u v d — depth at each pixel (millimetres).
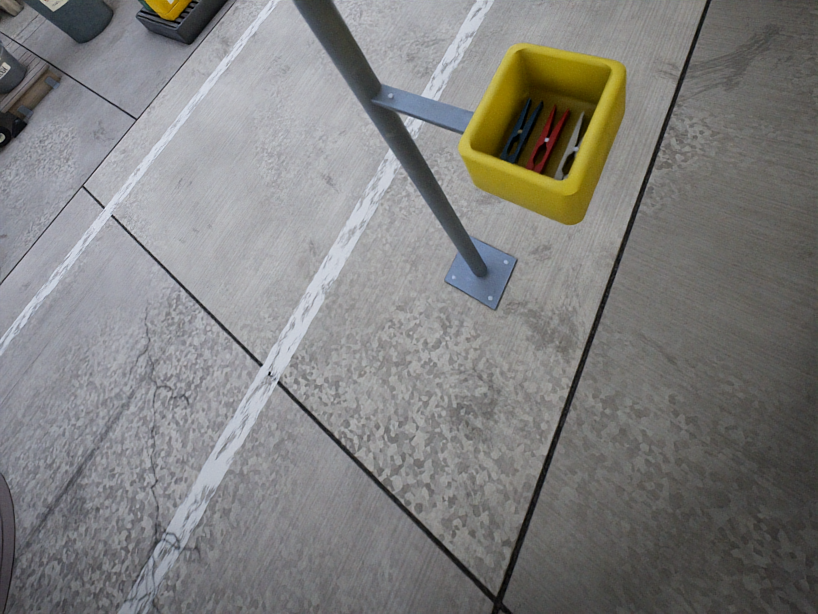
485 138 483
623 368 1003
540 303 1137
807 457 829
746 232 1052
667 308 1031
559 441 977
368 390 1182
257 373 1324
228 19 2512
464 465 1018
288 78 2021
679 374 961
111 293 1723
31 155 2533
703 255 1060
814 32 1241
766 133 1150
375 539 1007
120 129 2325
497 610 880
